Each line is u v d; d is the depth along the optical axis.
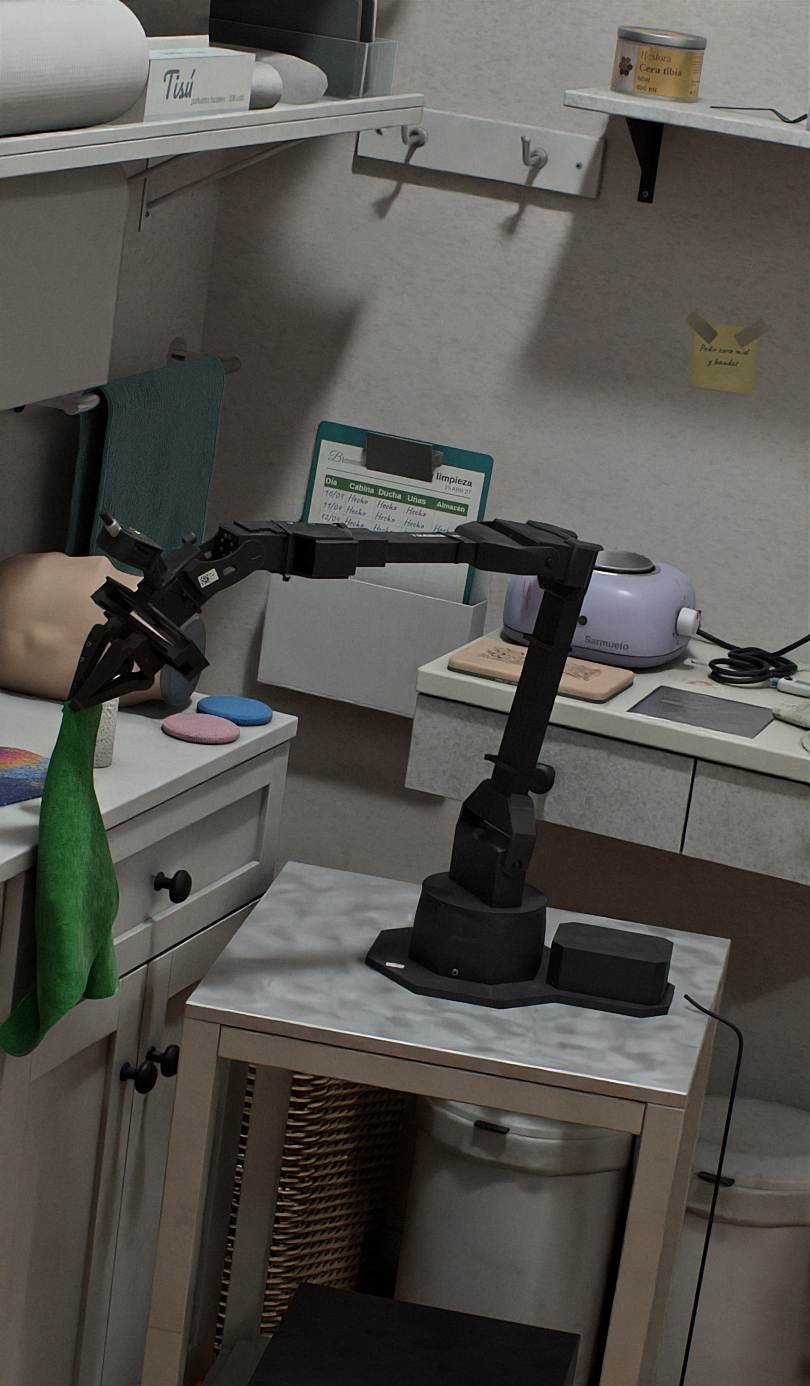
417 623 4.229
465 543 3.370
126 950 3.510
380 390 4.241
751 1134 4.042
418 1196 4.124
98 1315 3.646
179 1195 3.399
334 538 3.275
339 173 4.205
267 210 4.249
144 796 3.459
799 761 3.713
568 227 4.112
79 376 3.681
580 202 4.100
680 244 4.065
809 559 4.083
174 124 3.416
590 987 3.487
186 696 3.744
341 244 4.222
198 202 4.218
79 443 3.932
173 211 4.160
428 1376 3.653
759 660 3.994
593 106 3.873
